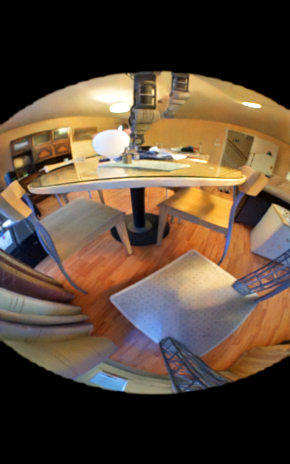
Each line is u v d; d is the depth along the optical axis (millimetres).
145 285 565
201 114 1340
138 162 341
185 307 471
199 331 357
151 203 1516
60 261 379
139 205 891
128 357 291
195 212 617
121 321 517
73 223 528
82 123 1347
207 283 571
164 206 646
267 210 923
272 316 415
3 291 126
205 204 699
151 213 1319
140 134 306
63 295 492
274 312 438
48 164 1602
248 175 548
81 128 1459
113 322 505
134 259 884
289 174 1216
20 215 189
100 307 577
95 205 620
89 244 972
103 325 478
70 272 749
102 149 569
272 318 399
